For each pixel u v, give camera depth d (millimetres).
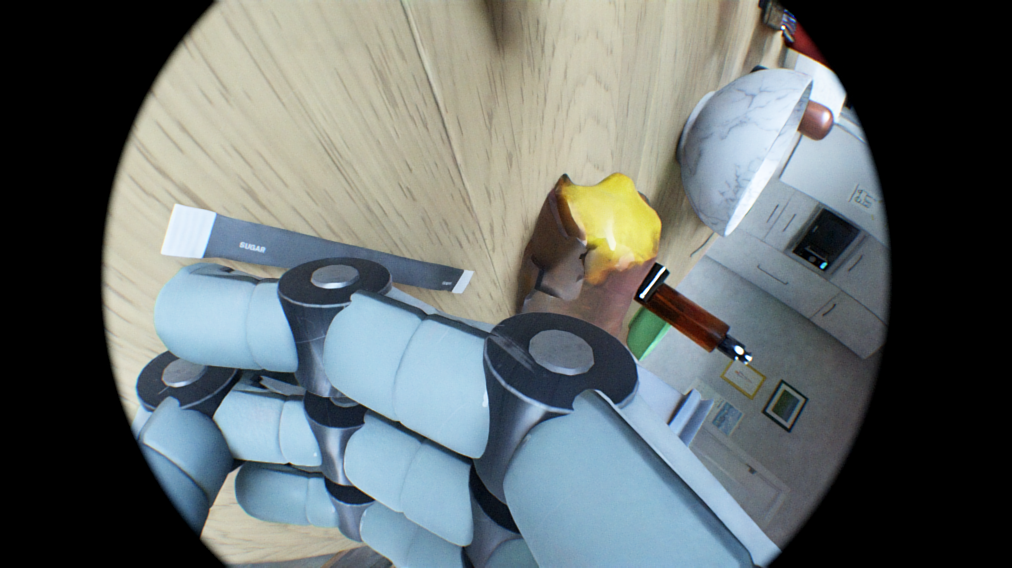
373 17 73
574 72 131
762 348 2669
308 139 80
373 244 113
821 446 2175
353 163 92
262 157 75
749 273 2840
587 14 117
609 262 149
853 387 2315
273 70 66
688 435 273
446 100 100
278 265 87
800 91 173
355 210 101
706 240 616
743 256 2777
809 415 2318
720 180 210
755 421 2399
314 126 79
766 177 280
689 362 2740
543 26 108
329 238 100
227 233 73
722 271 3103
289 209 87
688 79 205
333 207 95
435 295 153
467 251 150
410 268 122
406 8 78
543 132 140
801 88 173
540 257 167
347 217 100
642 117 191
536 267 166
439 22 85
